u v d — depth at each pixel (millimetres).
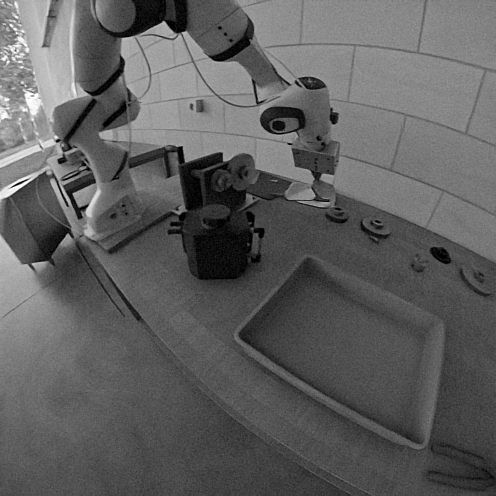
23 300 1248
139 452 671
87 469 547
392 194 664
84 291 1401
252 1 511
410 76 419
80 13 173
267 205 694
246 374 294
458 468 144
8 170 6823
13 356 877
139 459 646
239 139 959
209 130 1040
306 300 400
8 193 1070
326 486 587
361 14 380
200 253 385
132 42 964
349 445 205
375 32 396
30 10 2042
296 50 568
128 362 1030
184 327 354
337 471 180
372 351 311
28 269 1536
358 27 412
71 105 337
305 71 602
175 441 741
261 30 578
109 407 813
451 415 205
